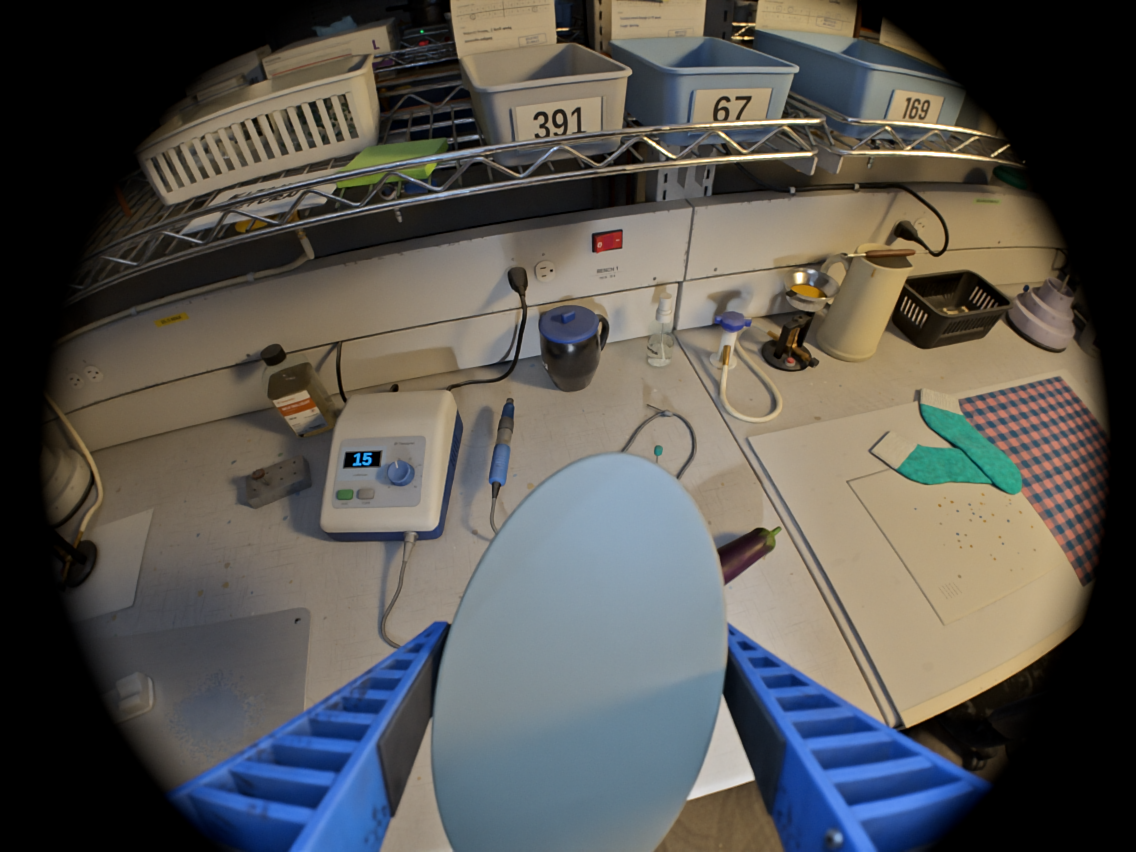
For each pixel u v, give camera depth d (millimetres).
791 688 99
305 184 302
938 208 720
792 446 657
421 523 561
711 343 818
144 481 688
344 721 89
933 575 521
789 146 394
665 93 329
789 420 696
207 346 640
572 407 737
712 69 310
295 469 658
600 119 329
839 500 597
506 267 663
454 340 752
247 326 635
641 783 108
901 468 615
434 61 776
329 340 687
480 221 1028
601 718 112
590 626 116
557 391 762
